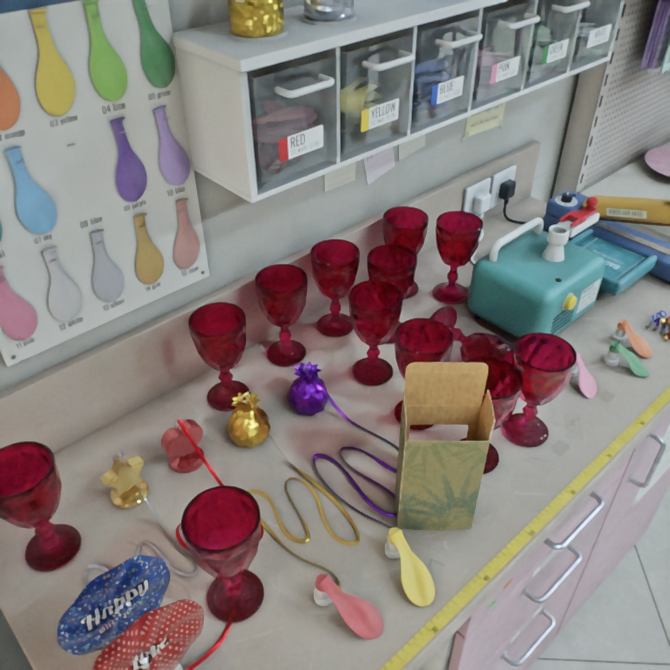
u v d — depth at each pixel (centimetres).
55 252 86.9
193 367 112.5
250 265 113.4
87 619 65.3
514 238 119.4
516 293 114.1
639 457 123.2
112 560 86.5
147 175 90.8
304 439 102.7
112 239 91.7
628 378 112.9
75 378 96.9
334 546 87.9
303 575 84.6
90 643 67.4
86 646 67.3
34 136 78.1
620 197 139.1
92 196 86.7
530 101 148.9
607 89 156.3
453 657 102.4
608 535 141.4
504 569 85.1
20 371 92.6
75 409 99.5
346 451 100.7
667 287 133.8
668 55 150.9
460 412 84.2
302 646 77.5
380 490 95.0
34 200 81.2
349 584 83.6
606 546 146.7
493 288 117.6
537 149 156.7
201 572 85.1
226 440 102.7
